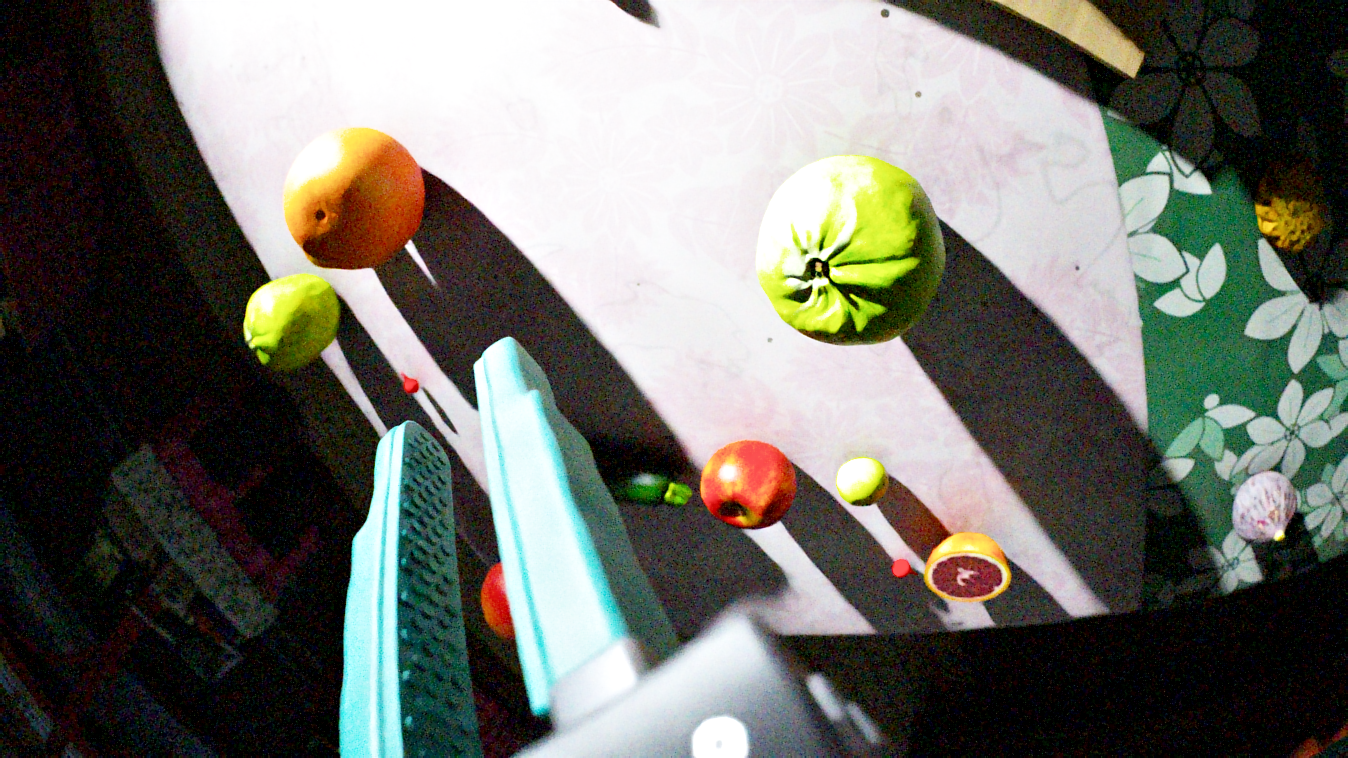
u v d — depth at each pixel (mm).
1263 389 266
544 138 362
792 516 482
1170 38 197
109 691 4132
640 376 452
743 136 319
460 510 691
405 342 539
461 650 92
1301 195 189
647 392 459
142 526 2370
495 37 330
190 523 2565
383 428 652
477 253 440
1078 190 265
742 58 293
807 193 244
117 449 5816
